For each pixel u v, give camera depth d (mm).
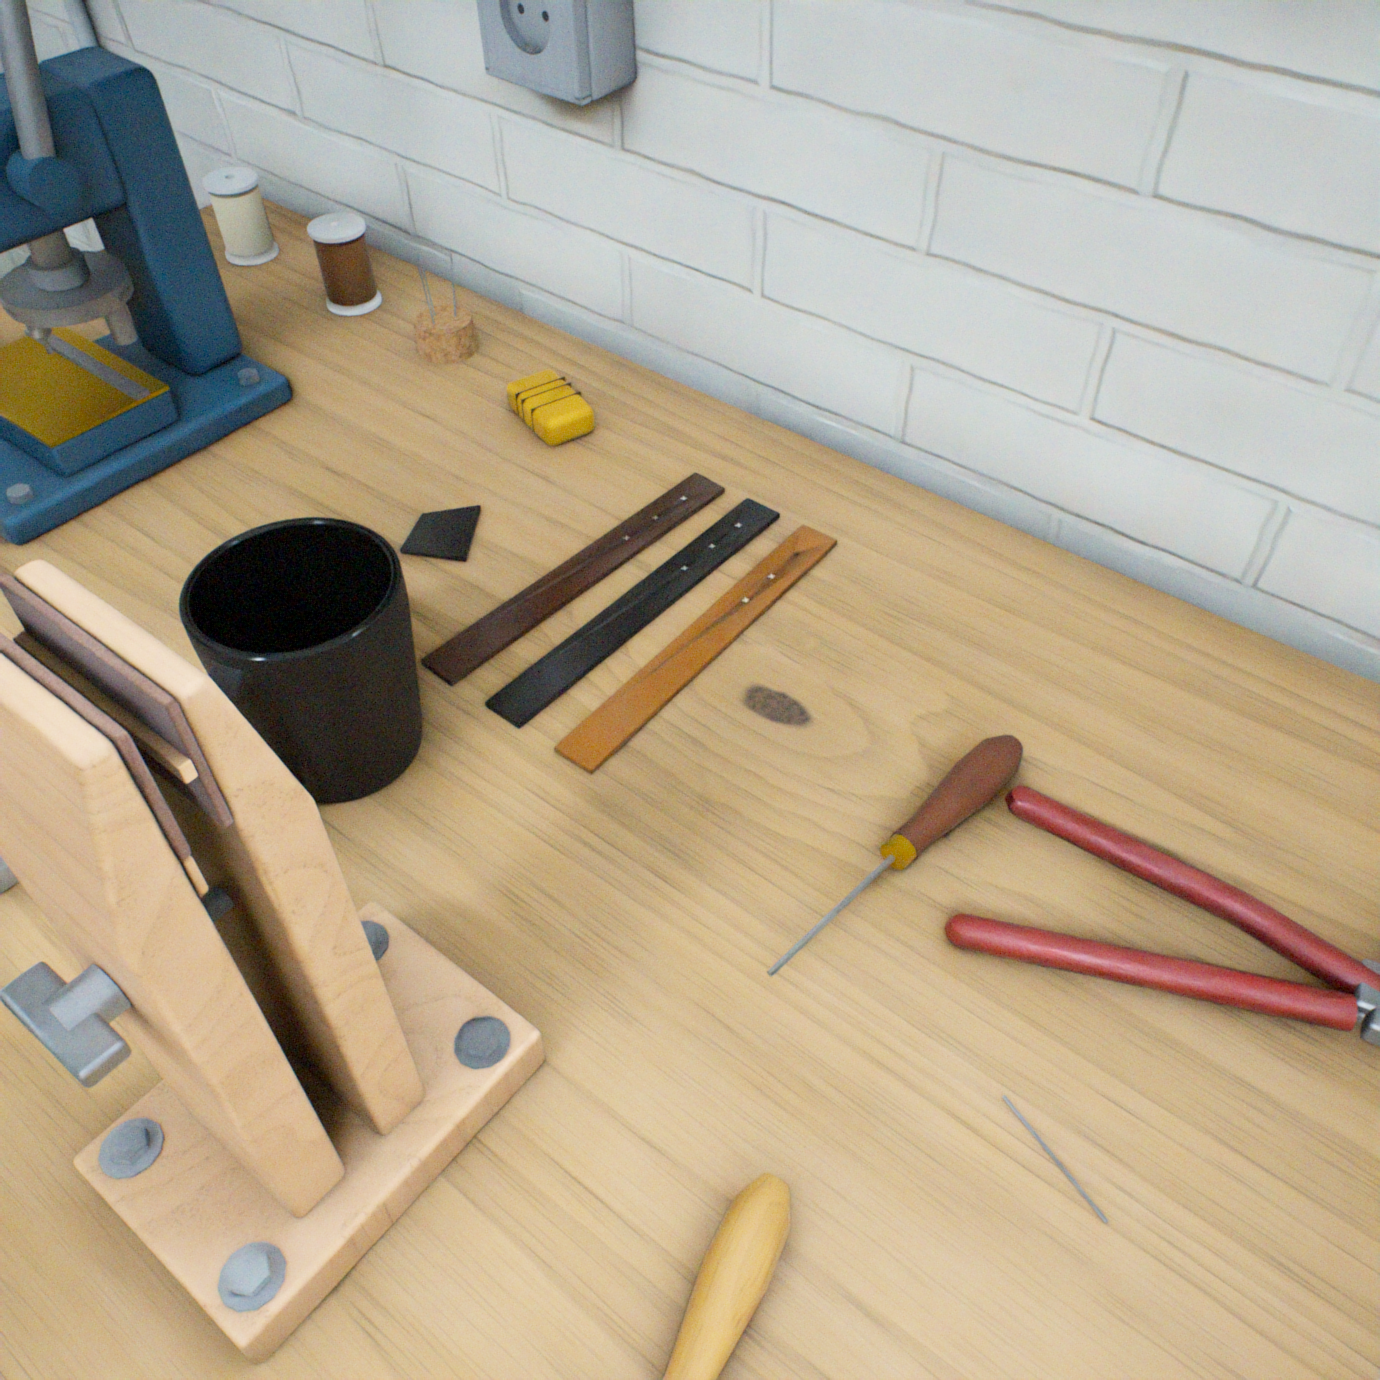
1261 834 560
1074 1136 463
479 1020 471
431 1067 459
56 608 291
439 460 766
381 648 519
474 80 803
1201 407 612
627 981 510
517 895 540
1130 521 677
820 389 766
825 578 686
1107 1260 433
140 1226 421
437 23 795
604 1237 439
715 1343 397
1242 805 571
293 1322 415
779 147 681
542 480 751
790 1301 424
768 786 582
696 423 792
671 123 720
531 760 594
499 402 811
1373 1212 444
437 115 846
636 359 860
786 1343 415
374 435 786
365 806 576
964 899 536
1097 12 537
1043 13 552
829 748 598
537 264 869
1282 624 654
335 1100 450
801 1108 471
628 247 801
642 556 700
